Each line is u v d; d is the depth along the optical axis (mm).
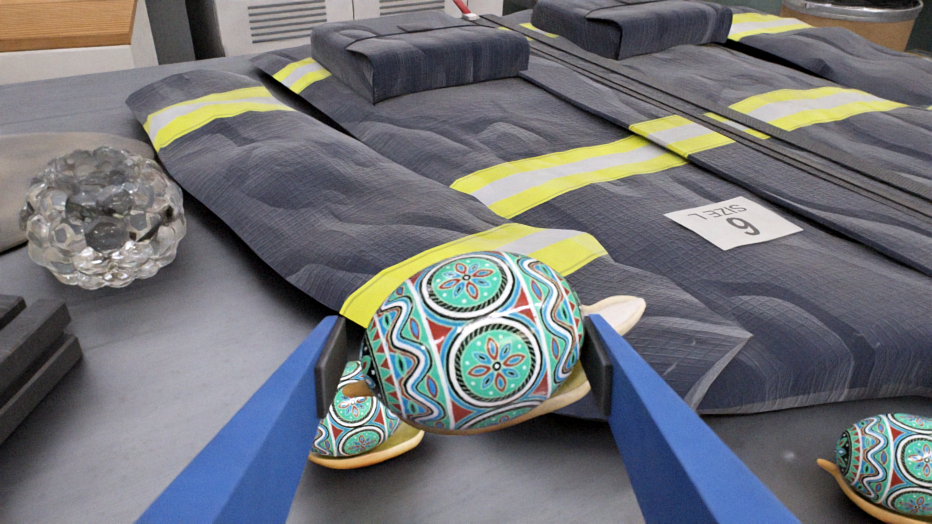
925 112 704
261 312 451
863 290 418
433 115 662
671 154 601
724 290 421
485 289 162
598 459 354
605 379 158
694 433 119
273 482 124
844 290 416
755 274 431
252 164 545
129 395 385
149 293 467
